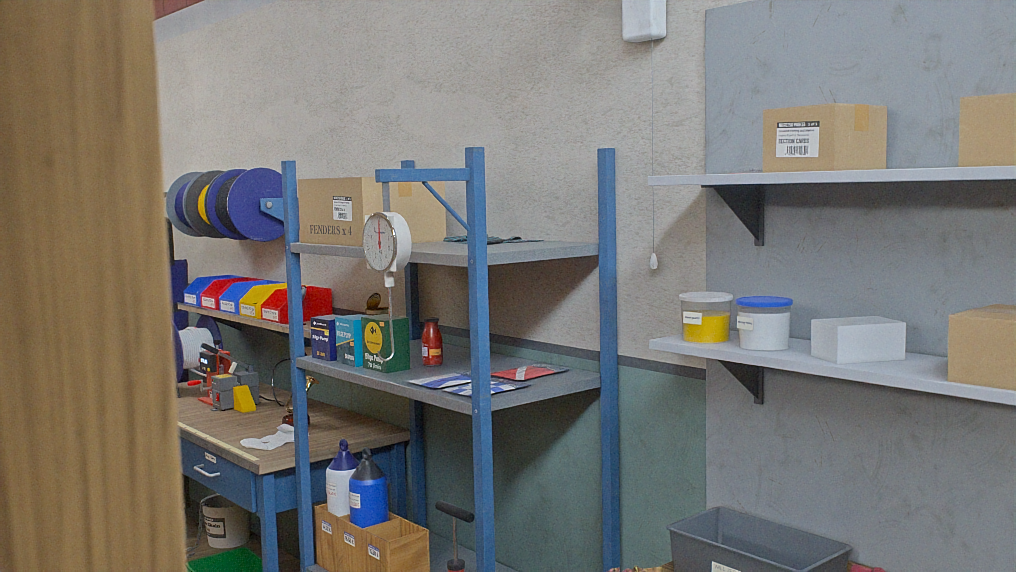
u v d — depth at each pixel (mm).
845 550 2077
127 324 324
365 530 2876
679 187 2416
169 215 4238
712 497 2402
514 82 2868
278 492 3195
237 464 3224
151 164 326
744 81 2225
